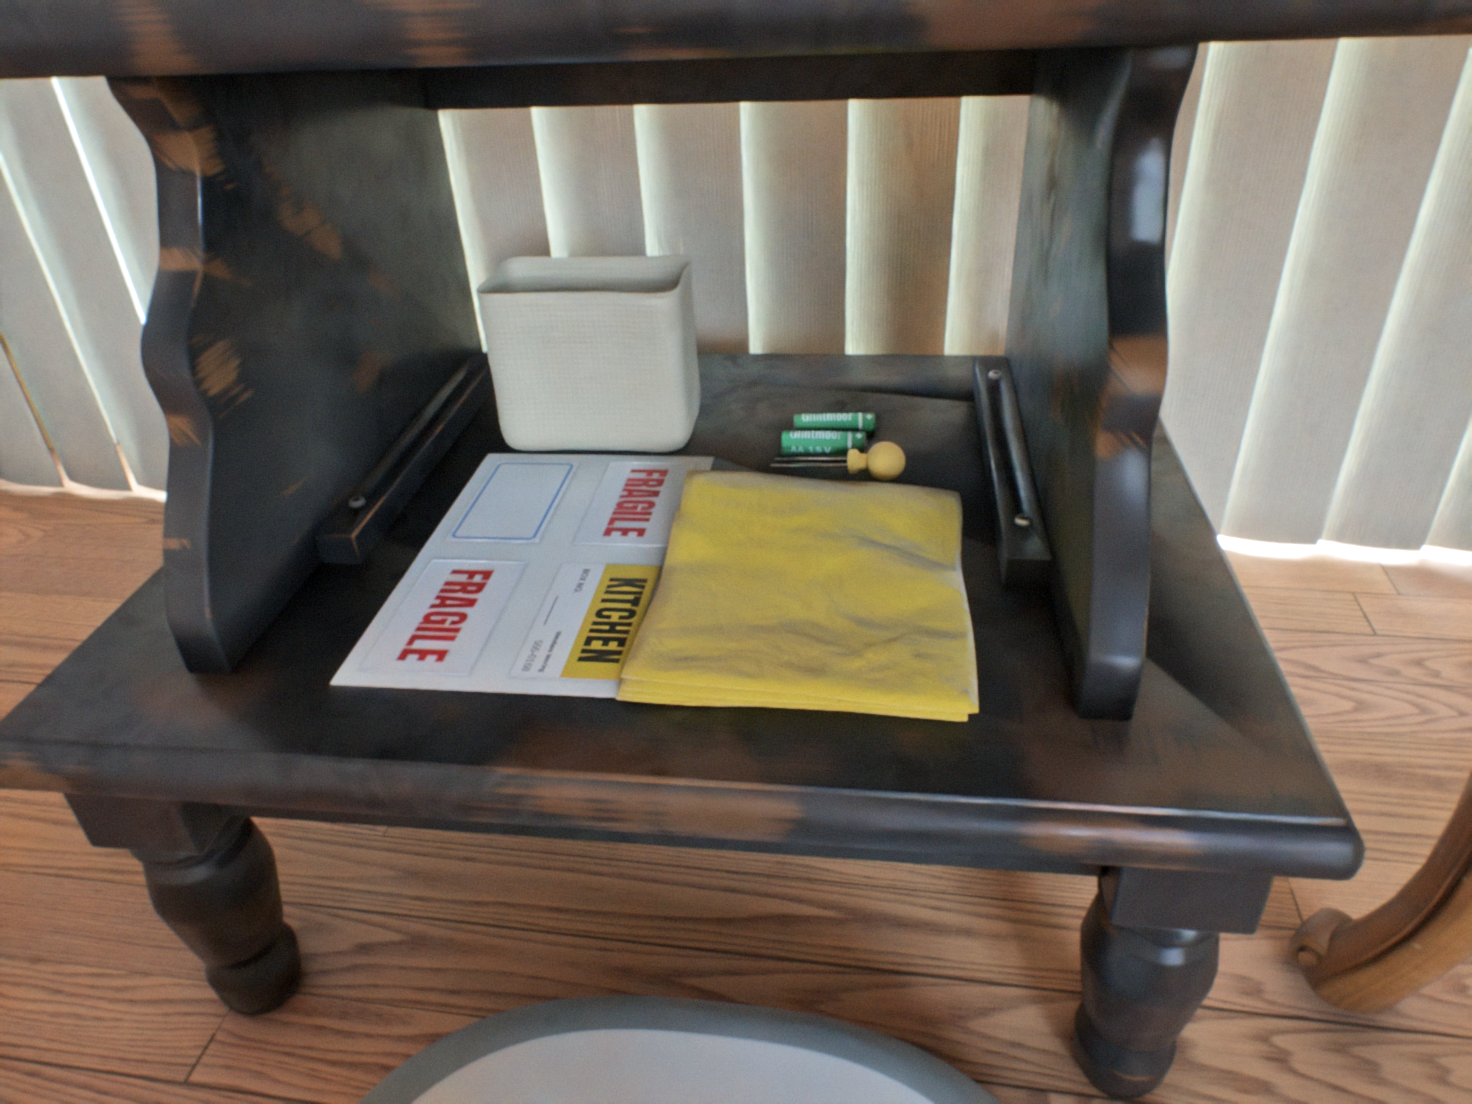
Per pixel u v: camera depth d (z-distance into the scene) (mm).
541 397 621
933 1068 486
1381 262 764
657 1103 478
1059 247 499
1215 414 846
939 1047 541
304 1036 563
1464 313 773
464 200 860
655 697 438
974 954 586
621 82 633
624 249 851
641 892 632
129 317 964
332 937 615
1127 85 372
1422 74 697
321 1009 576
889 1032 549
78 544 1008
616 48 285
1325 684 760
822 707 428
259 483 488
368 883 648
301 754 425
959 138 765
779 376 720
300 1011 575
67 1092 542
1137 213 392
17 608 920
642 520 563
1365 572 873
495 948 604
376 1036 561
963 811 390
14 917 638
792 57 613
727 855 653
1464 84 703
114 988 593
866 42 277
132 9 297
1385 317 785
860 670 441
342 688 459
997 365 674
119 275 942
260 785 427
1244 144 738
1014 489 542
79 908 642
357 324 575
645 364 600
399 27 289
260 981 556
